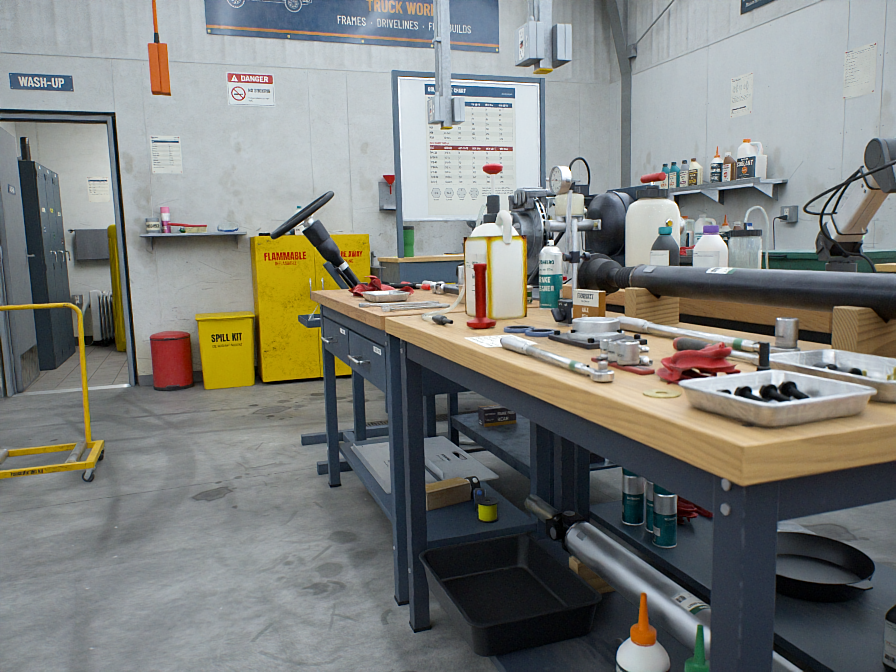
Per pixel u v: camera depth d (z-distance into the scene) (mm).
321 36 5655
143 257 5424
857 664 1431
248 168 5596
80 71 5140
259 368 5651
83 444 3492
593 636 1557
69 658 1848
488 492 2466
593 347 1234
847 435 693
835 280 1078
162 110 5346
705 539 2037
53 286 6572
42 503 2996
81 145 7799
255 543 2533
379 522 2693
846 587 1642
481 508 2207
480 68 6122
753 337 1323
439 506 2331
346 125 5805
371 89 5836
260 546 2506
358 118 5830
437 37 3116
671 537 1986
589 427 979
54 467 3178
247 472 3334
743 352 1074
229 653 1851
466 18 6023
